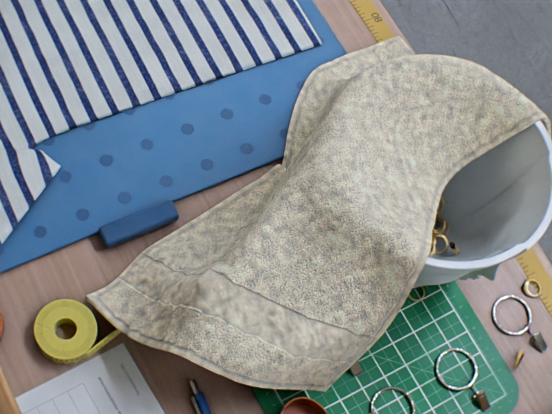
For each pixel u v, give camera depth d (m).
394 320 0.963
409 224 0.847
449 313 0.975
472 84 0.915
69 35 1.043
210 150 1.012
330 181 0.841
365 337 0.861
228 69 1.055
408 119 0.912
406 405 0.926
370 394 0.926
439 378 0.939
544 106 2.233
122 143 1.000
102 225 0.958
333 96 0.982
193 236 0.961
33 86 1.009
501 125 0.919
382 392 0.928
